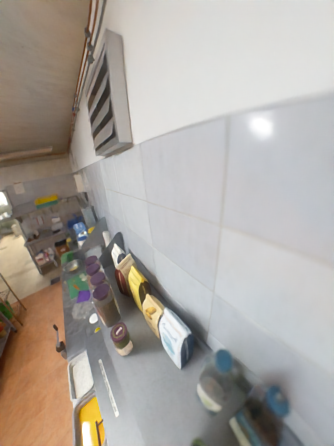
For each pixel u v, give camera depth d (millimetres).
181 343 332
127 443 479
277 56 118
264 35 119
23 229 2939
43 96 839
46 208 3222
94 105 473
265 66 130
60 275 3006
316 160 124
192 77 206
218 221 258
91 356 804
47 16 395
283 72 120
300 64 107
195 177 271
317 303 156
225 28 143
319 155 121
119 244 897
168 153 312
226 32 144
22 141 1672
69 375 747
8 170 2481
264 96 143
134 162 456
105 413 563
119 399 615
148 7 216
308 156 129
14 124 1121
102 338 912
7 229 5496
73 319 1175
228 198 227
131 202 582
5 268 3276
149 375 380
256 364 275
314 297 158
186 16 172
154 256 554
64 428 1006
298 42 103
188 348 367
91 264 650
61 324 1950
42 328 1867
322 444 195
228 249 257
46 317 2043
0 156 1881
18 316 1871
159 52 236
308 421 203
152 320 452
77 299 1373
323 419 182
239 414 212
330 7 89
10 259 3689
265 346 243
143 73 292
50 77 676
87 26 406
